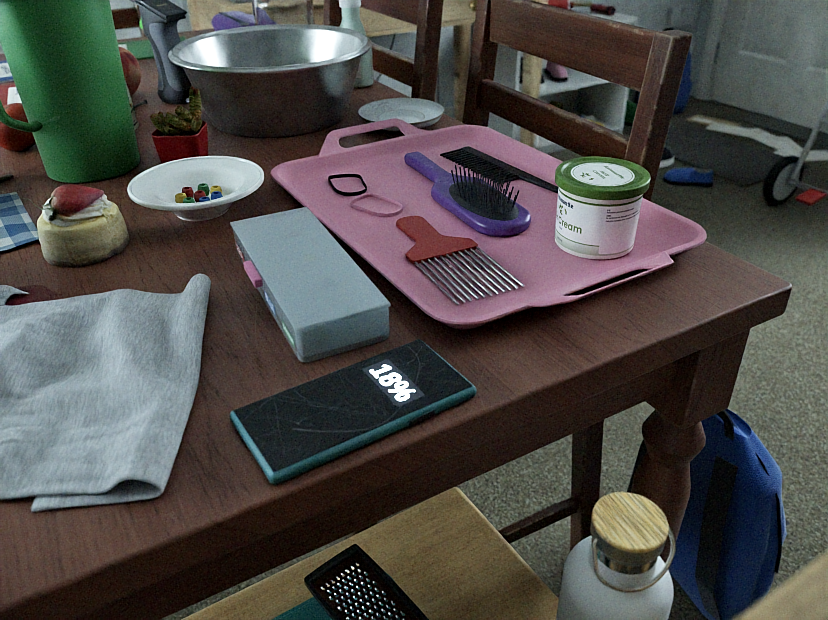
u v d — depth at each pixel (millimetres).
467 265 642
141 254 687
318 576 701
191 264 668
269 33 1104
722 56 3452
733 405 1621
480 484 1432
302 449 442
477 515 791
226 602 704
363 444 454
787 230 2358
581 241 647
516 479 1442
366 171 847
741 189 2649
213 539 413
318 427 459
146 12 1042
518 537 1102
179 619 1190
